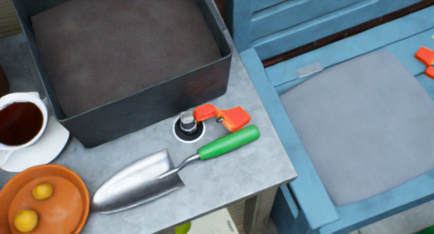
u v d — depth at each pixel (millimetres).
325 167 1280
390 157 1279
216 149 868
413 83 1365
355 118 1321
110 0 911
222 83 885
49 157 887
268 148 900
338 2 1230
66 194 871
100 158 902
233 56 972
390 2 1333
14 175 895
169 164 888
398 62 1395
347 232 1585
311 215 1073
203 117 889
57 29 891
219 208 878
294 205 1309
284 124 1152
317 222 1067
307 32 1302
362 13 1326
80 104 837
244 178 880
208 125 920
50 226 851
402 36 1462
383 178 1269
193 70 793
